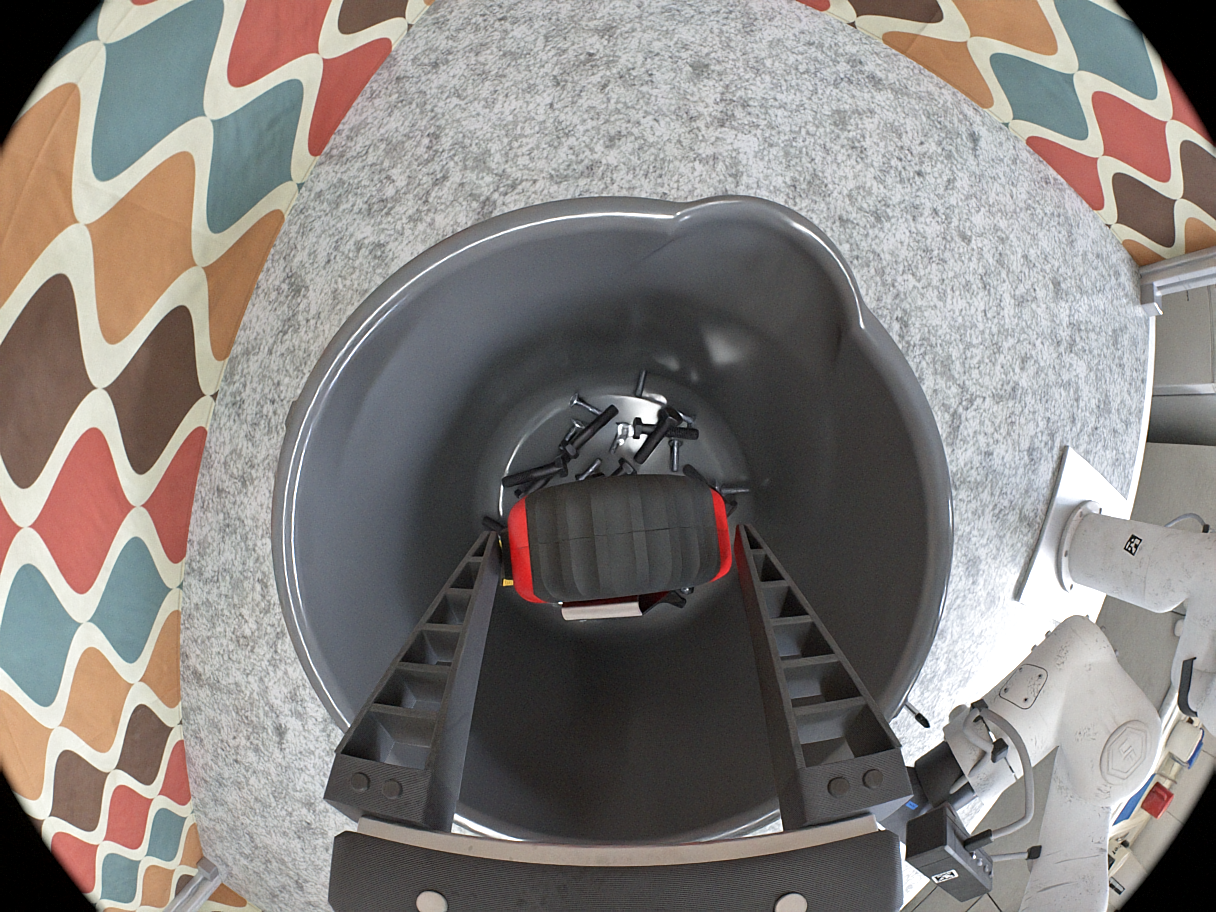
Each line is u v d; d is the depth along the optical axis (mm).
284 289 451
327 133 431
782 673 103
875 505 260
